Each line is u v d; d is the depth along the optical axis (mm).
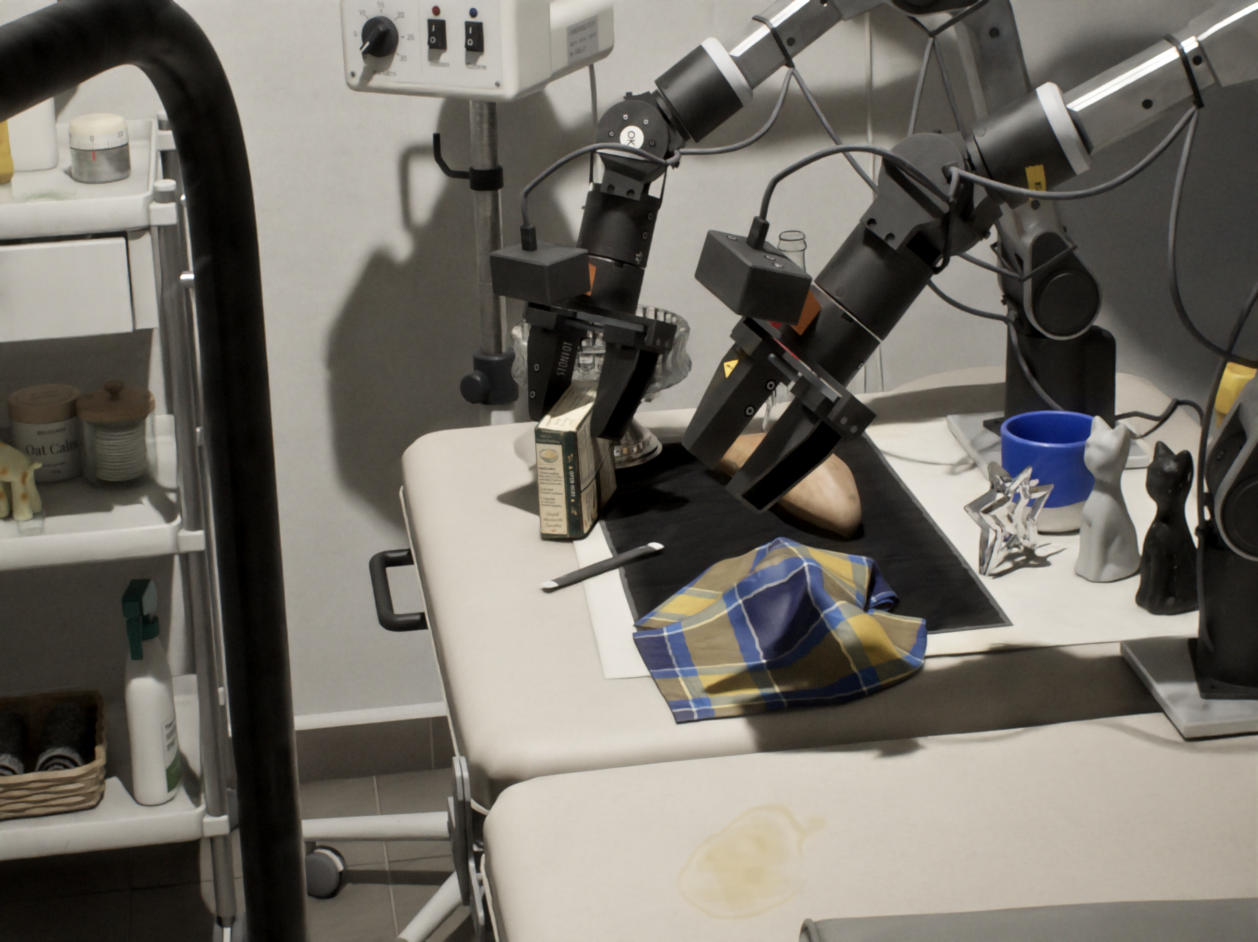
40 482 2934
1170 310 3298
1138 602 1899
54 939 2966
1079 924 1319
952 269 3239
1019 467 2025
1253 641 1723
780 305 1638
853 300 1670
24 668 3216
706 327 3214
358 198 3102
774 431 1670
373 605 3259
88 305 2631
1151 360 3314
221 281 1130
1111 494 1934
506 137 3107
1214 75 1621
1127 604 1906
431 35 2591
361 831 3001
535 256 2023
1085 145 1653
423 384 3183
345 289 3133
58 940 2964
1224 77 1620
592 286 2068
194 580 2744
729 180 3163
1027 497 1968
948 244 1672
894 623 1881
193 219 1125
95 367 3117
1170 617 1881
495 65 2576
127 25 1000
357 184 3097
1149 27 3183
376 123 3079
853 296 1670
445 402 3194
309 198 3094
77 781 2874
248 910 1229
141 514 2832
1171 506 1872
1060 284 2132
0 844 2795
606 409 2058
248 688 1188
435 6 2586
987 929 1316
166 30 1035
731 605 1869
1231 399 1910
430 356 3173
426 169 3104
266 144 3067
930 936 1313
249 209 1127
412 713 3301
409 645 3282
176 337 2663
